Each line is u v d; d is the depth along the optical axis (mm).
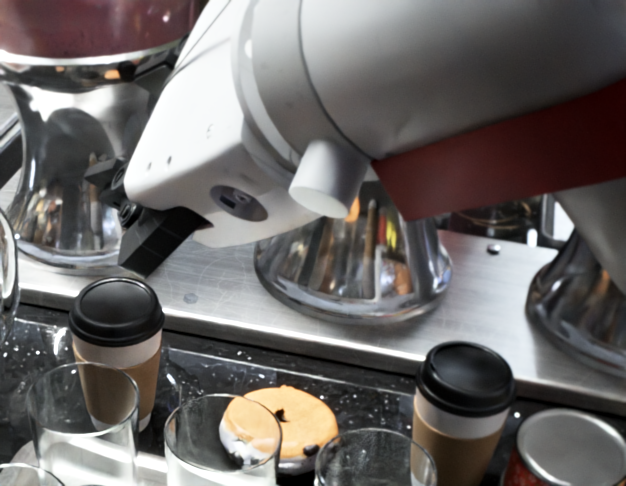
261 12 292
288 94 284
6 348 840
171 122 365
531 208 993
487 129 228
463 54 216
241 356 821
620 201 221
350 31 249
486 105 223
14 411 778
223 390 789
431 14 219
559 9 187
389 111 252
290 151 314
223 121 323
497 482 698
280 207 330
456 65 220
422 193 268
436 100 235
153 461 704
